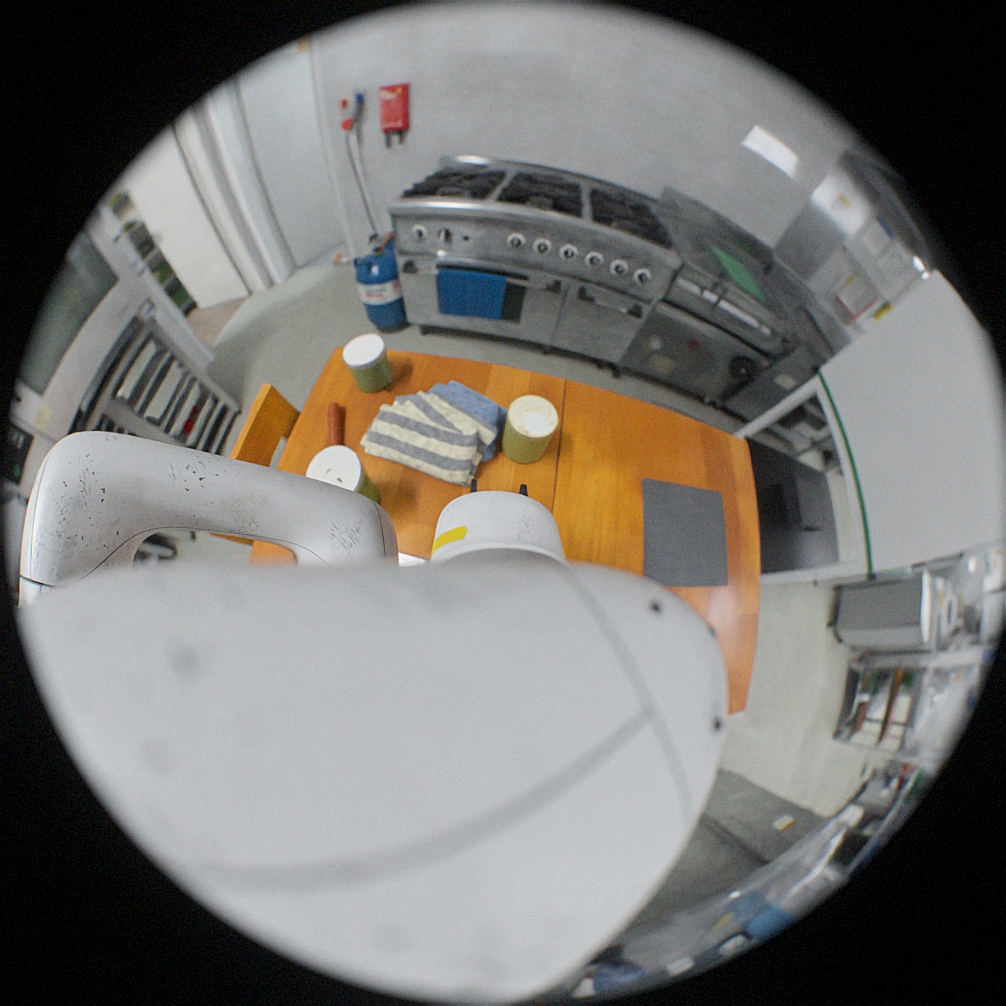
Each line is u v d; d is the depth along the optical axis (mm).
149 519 78
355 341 455
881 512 501
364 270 1070
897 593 798
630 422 584
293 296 1575
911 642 588
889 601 846
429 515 477
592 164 837
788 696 1152
